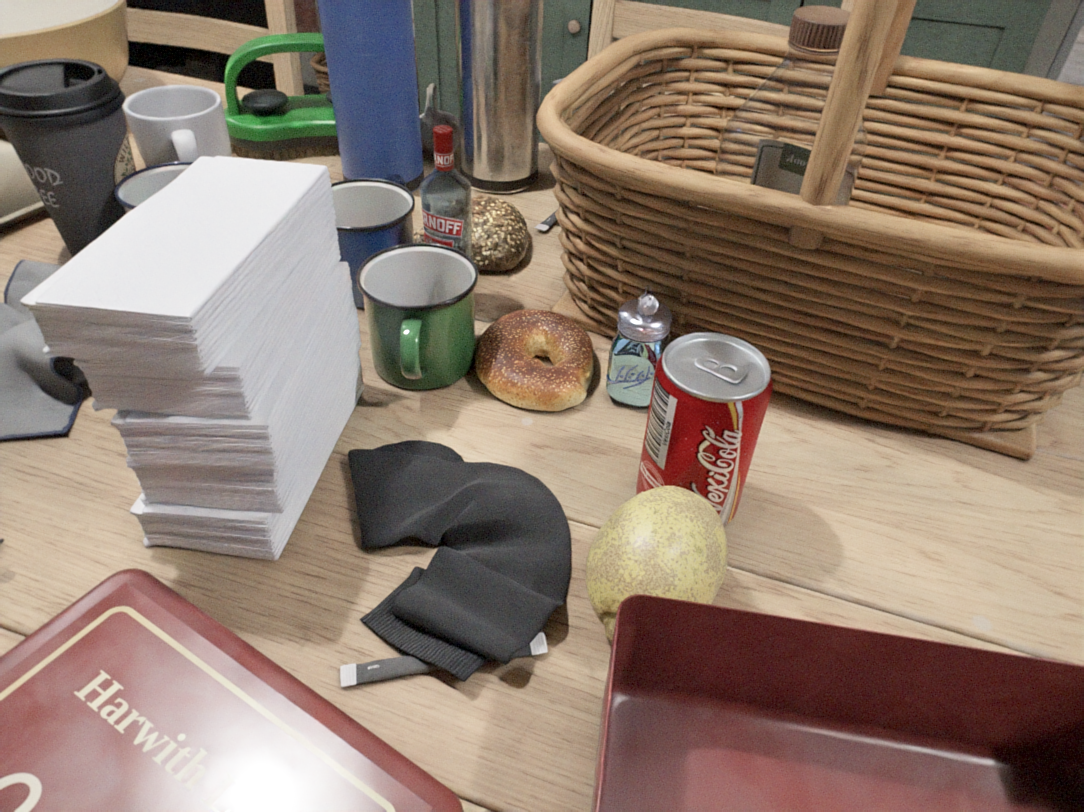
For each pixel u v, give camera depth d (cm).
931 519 52.8
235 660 41.0
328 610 45.9
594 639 45.1
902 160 74.0
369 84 75.7
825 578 48.9
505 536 49.6
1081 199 66.8
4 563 47.7
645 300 55.4
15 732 37.9
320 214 48.8
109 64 89.0
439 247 61.5
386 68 75.3
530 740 40.6
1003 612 47.6
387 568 48.3
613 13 126.3
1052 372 53.3
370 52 73.9
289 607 46.0
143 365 39.1
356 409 58.9
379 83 75.9
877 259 50.4
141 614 42.8
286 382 44.4
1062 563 50.5
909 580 49.0
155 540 48.4
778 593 47.9
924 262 49.5
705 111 78.3
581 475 54.7
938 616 47.2
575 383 59.0
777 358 59.1
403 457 53.9
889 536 51.6
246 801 35.9
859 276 51.9
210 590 46.7
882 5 42.6
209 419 42.0
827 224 49.1
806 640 37.5
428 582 45.9
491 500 49.9
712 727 41.3
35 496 51.6
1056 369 53.0
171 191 46.4
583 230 60.6
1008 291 48.6
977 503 54.1
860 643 36.9
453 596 45.2
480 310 69.1
